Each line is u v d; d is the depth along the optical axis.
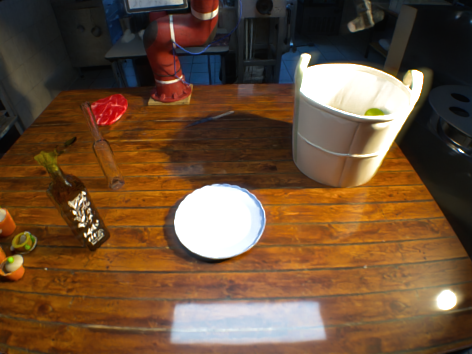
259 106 1.319
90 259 0.731
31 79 2.500
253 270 0.705
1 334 0.567
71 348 0.561
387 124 0.725
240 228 0.796
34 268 0.706
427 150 1.189
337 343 0.568
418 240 0.753
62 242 0.771
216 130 1.176
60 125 1.236
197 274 0.700
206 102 1.357
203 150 1.076
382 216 0.822
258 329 0.598
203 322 0.612
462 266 0.682
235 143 1.106
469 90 1.263
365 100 0.995
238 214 0.834
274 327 0.600
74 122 1.251
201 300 0.650
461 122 1.044
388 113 0.922
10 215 0.786
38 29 2.577
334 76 0.989
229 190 0.897
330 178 0.897
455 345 0.536
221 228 0.797
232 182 0.943
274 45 2.448
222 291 0.666
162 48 1.143
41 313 0.616
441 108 1.125
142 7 1.103
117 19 3.256
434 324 0.579
